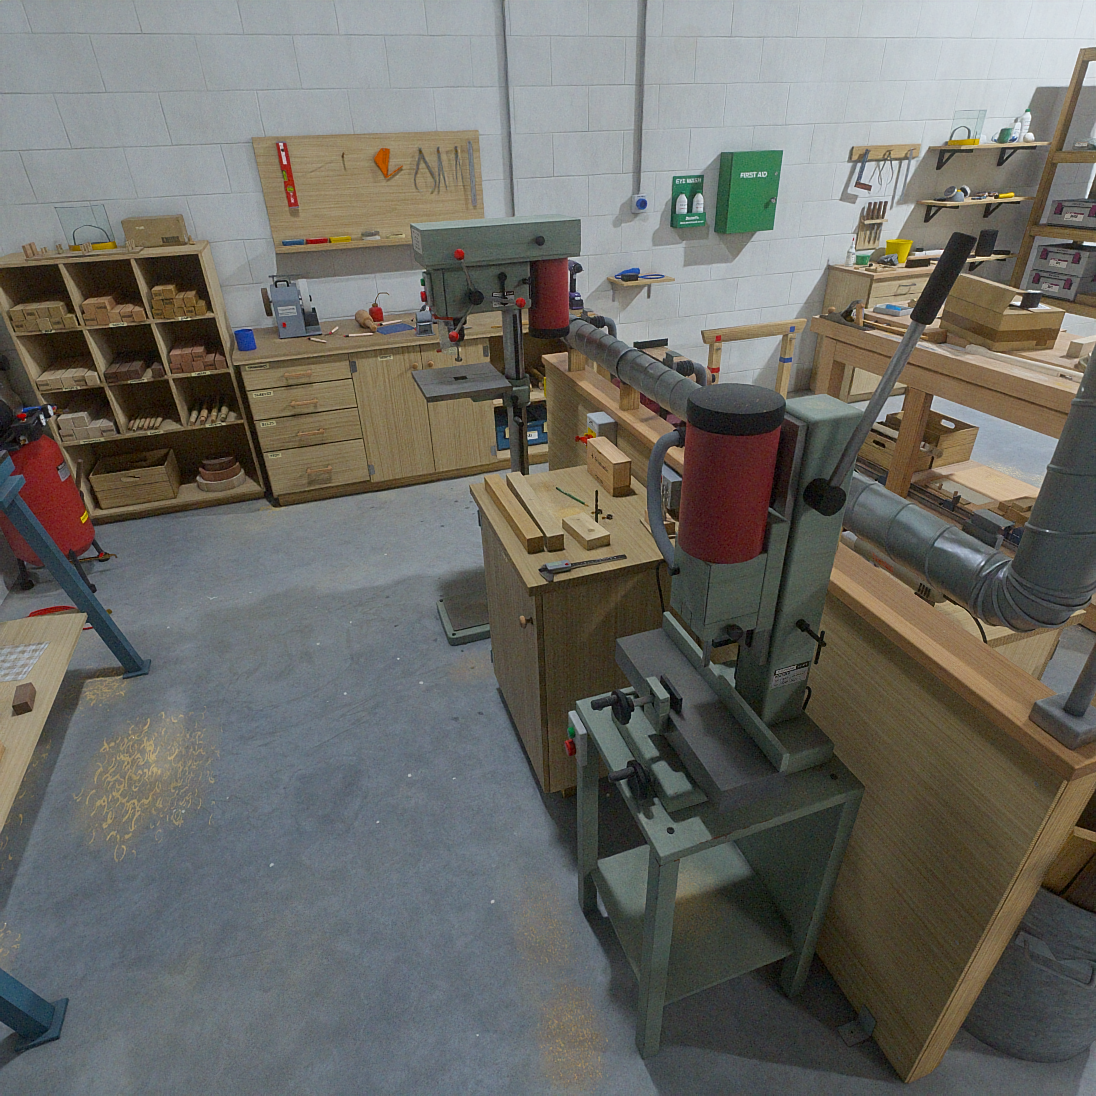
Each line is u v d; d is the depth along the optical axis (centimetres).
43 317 324.8
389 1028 159.7
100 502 378.1
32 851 203.4
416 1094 148.4
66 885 193.6
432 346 372.5
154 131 339.4
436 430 396.3
